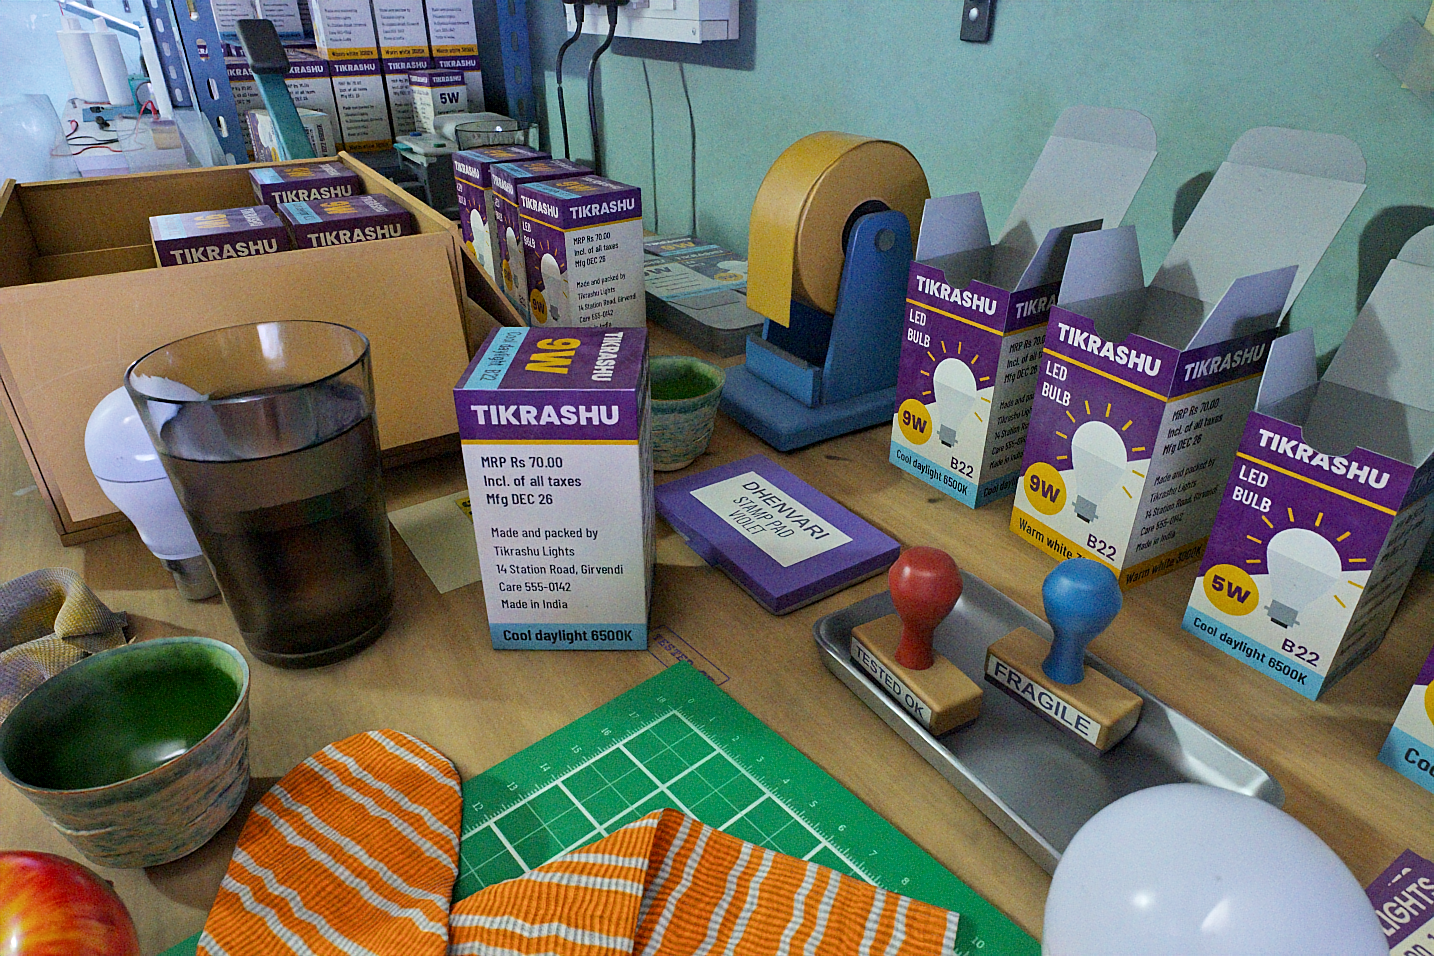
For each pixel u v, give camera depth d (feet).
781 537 1.353
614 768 0.997
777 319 1.698
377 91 3.962
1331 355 1.428
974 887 0.878
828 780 0.982
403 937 0.779
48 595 1.199
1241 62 1.432
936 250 1.510
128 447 1.120
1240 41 1.425
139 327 1.315
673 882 0.859
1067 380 1.282
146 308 1.321
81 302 1.284
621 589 1.141
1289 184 1.238
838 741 1.049
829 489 1.577
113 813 0.801
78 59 7.888
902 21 2.020
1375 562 1.007
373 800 0.954
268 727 1.069
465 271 1.776
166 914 0.853
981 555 1.393
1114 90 1.628
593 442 1.037
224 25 5.267
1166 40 1.525
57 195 1.949
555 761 1.007
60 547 1.414
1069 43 1.681
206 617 1.256
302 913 0.830
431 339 1.507
